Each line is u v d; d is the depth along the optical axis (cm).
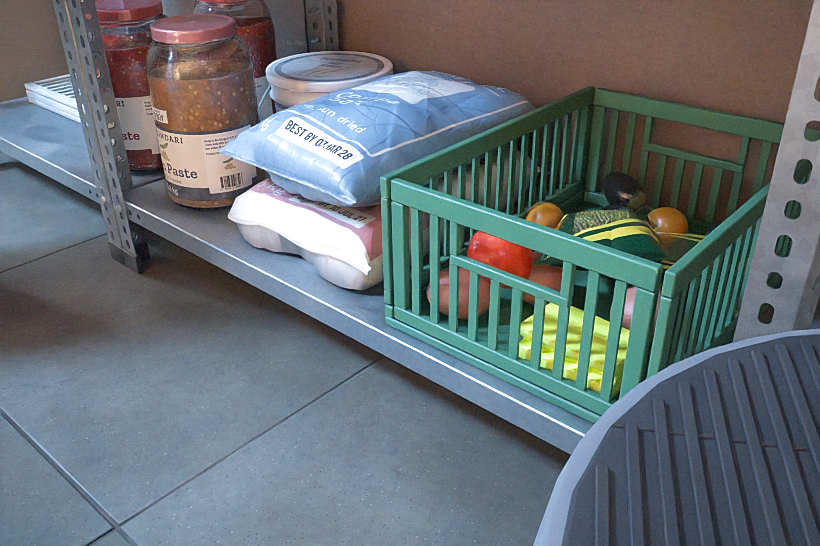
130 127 115.9
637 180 104.9
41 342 101.2
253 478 79.0
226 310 107.4
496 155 102.0
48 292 112.4
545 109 91.0
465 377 74.1
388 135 85.6
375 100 90.9
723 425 23.8
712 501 21.4
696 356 27.7
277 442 83.6
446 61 119.5
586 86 104.6
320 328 103.1
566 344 68.4
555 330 70.3
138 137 116.7
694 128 96.6
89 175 119.9
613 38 99.3
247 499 76.5
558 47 105.3
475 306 71.8
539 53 107.7
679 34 93.3
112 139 117.7
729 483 21.7
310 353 98.1
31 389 92.4
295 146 85.7
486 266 69.1
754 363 26.7
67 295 111.6
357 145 83.5
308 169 83.5
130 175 114.1
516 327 69.3
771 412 24.4
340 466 80.3
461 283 77.0
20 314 107.3
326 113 87.9
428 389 91.3
